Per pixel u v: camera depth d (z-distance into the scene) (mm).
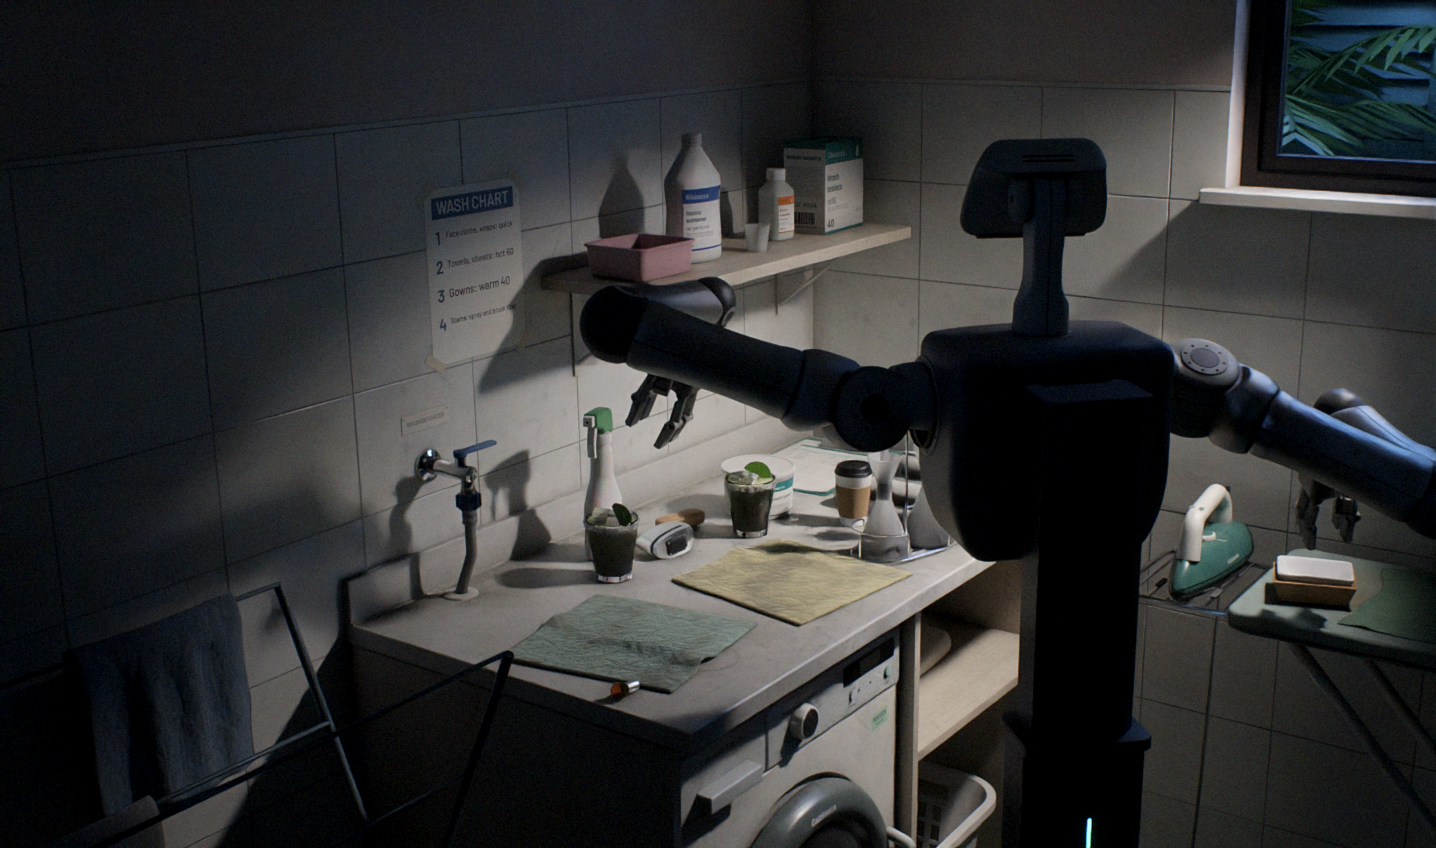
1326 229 2735
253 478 2281
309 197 2292
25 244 1955
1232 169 2839
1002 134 3053
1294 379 2822
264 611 2329
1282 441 2071
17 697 2030
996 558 2039
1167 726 3110
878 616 2446
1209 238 2859
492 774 2327
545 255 2705
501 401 2668
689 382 2040
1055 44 2954
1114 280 2982
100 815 2051
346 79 2317
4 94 1909
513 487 2721
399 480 2508
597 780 2199
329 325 2353
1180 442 2972
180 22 2086
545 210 2690
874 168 3234
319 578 2404
